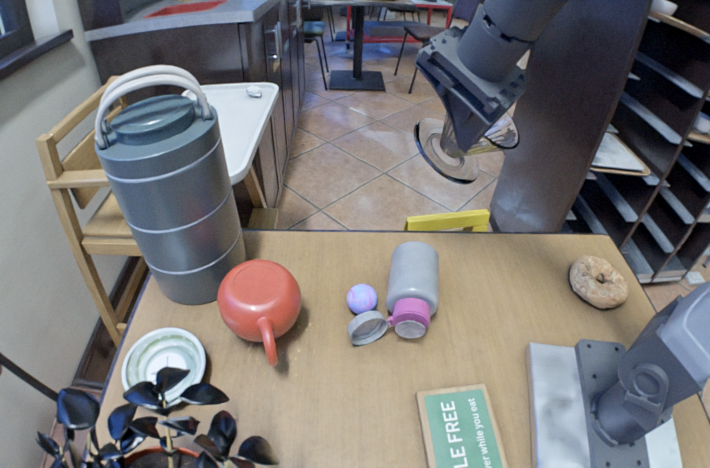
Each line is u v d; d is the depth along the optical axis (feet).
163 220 1.091
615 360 1.188
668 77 2.794
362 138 7.252
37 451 2.120
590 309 1.475
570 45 3.113
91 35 2.772
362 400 1.170
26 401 2.137
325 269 1.591
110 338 3.470
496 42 0.913
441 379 1.236
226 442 0.662
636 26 2.174
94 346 3.178
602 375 1.145
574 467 0.938
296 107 6.865
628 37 2.289
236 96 3.000
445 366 1.275
